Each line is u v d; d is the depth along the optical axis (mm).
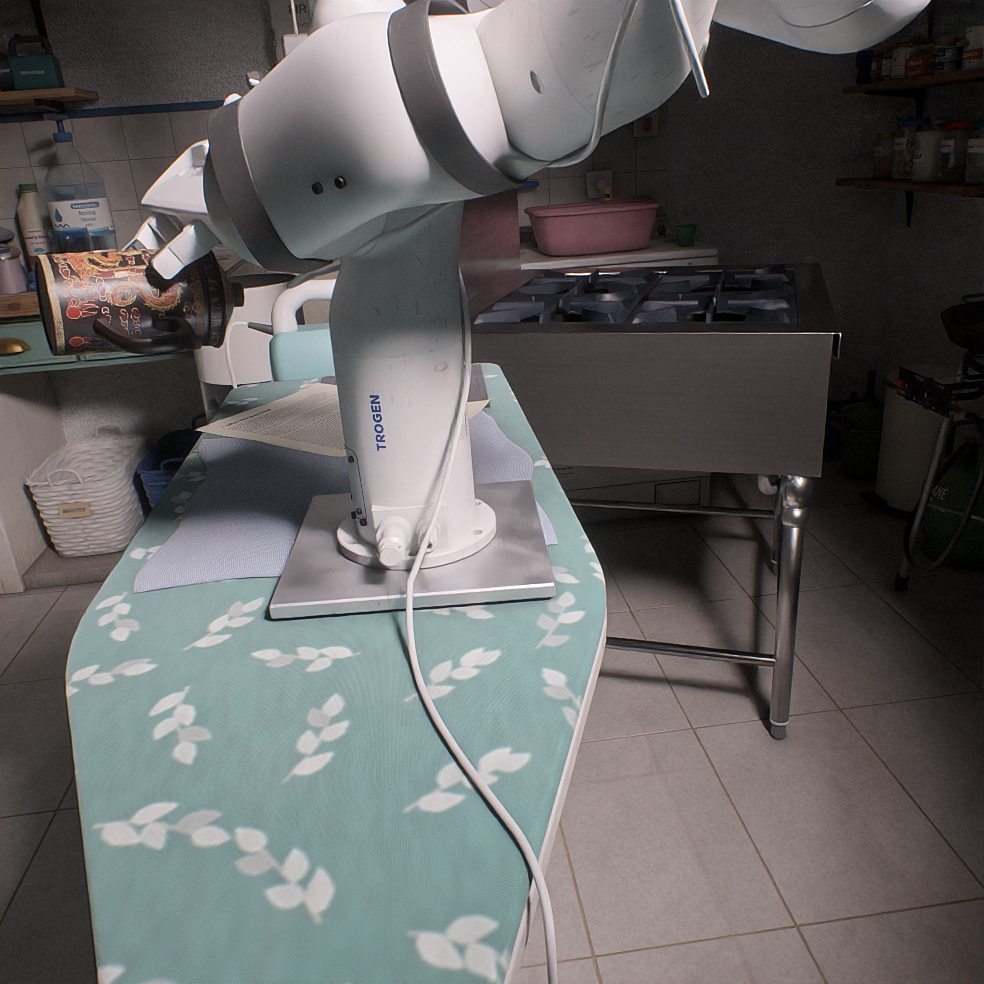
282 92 438
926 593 2264
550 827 414
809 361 1442
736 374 1487
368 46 398
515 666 518
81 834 416
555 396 1603
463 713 478
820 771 1672
